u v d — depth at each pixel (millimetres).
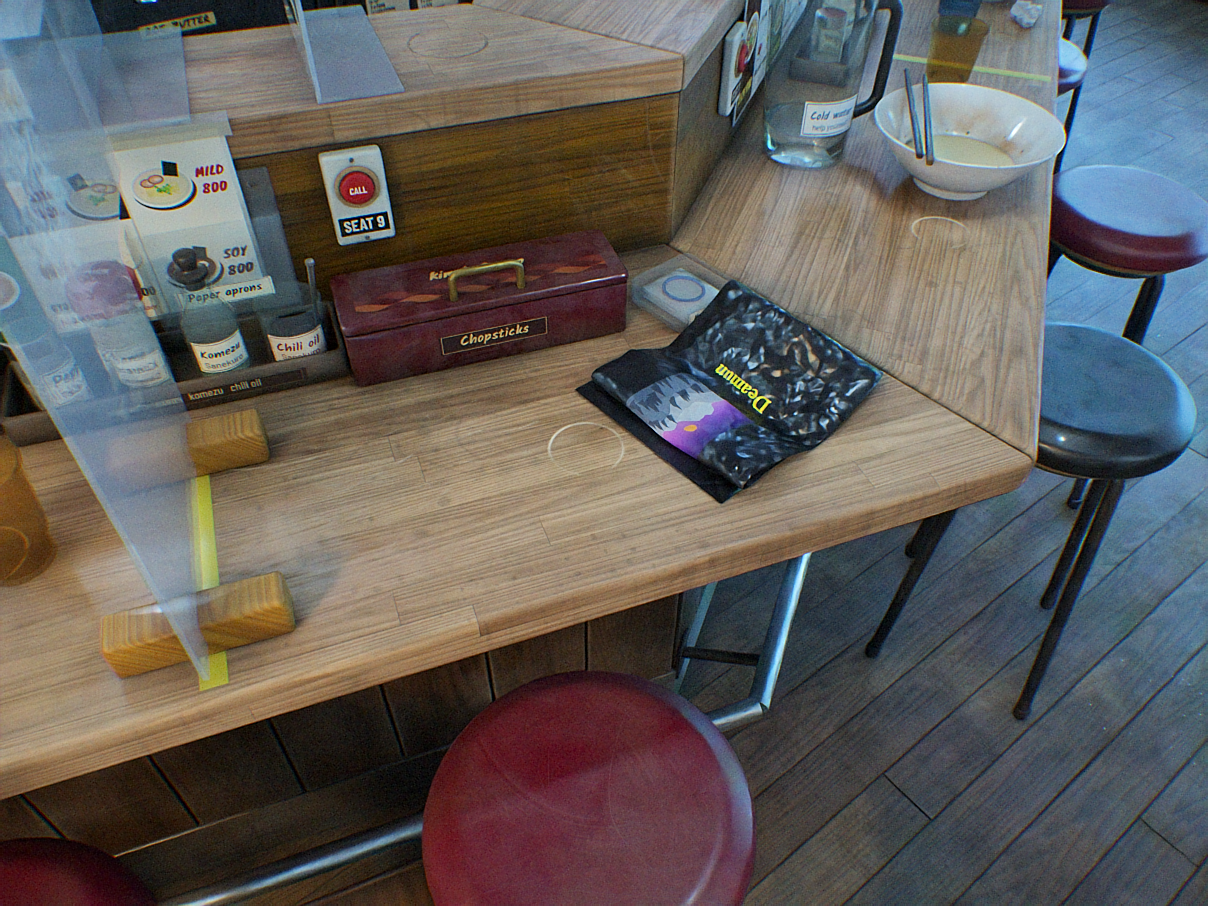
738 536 696
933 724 1579
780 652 1417
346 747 1306
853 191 1066
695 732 895
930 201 1052
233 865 1399
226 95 766
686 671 1647
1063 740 1561
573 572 670
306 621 637
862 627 1718
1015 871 1407
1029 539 1875
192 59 817
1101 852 1429
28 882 788
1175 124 3222
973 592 1779
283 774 1296
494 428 777
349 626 635
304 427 775
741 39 995
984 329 882
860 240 992
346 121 771
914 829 1450
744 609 1744
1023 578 1804
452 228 878
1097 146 3098
